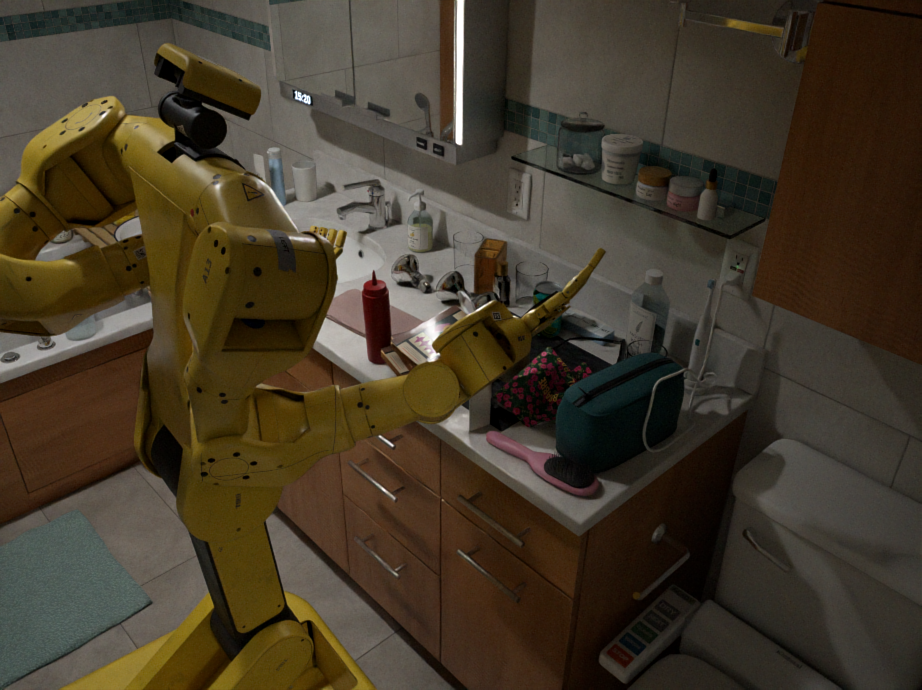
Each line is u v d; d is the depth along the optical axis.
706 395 1.657
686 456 1.575
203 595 2.288
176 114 1.020
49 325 1.142
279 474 1.099
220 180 0.956
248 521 1.246
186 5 2.872
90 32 2.819
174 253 1.042
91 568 2.352
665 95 1.588
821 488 1.510
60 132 1.155
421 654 2.137
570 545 1.432
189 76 0.953
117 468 2.715
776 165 1.472
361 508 2.012
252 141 2.869
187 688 1.564
